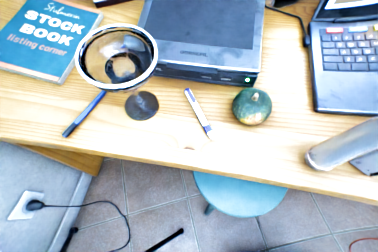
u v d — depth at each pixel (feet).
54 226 3.028
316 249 3.222
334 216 3.391
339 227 3.334
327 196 3.503
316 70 1.439
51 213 2.915
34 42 1.569
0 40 1.564
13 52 1.530
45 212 2.807
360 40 1.515
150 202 3.494
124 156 1.304
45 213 2.811
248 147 1.290
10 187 2.288
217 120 1.366
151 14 1.481
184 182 3.616
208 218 3.387
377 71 1.419
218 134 1.326
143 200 3.509
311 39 1.547
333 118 1.357
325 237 3.281
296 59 1.545
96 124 1.366
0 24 1.678
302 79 1.477
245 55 1.335
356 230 3.331
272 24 1.681
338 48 1.501
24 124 1.372
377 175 1.166
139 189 3.579
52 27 1.625
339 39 1.524
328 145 1.029
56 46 1.558
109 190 3.583
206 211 3.183
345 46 1.505
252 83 1.396
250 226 3.337
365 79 1.400
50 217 2.913
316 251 3.213
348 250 3.230
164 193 3.545
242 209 2.015
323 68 1.441
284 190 2.079
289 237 3.277
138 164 3.748
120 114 1.393
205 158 1.266
